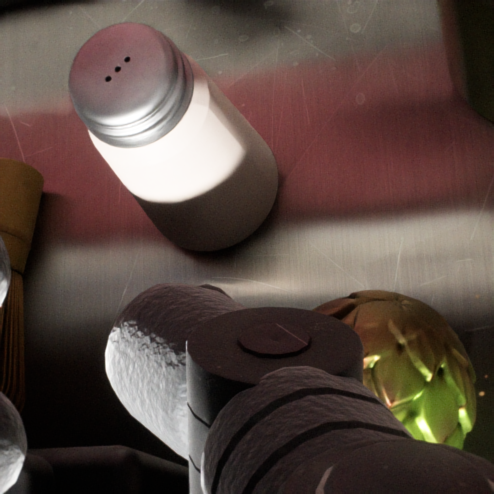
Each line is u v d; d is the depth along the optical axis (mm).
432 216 399
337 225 408
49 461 321
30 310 434
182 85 328
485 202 395
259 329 141
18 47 477
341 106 424
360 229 405
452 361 326
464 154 403
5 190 422
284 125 428
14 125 464
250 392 127
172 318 150
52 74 467
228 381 129
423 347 321
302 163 421
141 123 326
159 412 145
